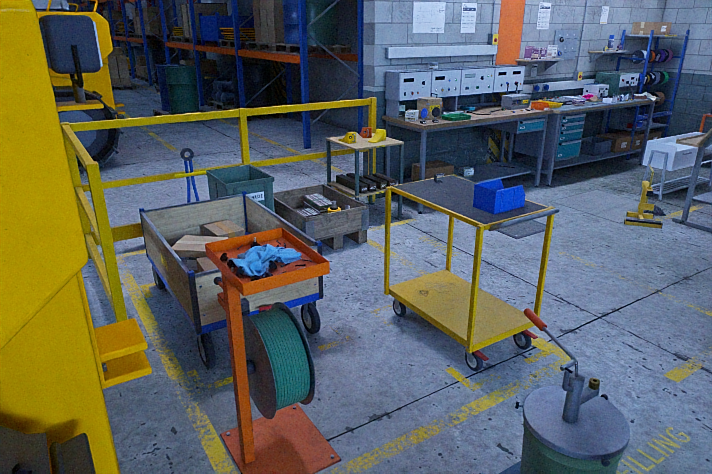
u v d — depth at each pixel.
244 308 2.096
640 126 7.575
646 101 6.722
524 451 1.721
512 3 5.986
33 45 0.607
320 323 3.199
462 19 5.672
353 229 4.522
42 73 0.620
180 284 2.904
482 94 6.102
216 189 4.339
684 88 7.532
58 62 0.797
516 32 6.158
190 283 2.677
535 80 6.585
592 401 1.728
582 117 6.178
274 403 2.035
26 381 1.309
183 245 3.353
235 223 3.999
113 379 1.929
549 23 6.402
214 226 3.754
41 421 1.361
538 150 6.320
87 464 1.209
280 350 2.035
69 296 1.300
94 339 1.610
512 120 5.638
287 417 2.560
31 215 0.660
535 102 5.970
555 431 1.601
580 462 1.548
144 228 3.576
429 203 2.877
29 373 1.307
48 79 0.626
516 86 6.080
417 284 3.461
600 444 1.553
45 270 0.689
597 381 1.656
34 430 1.358
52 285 0.700
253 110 4.670
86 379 1.390
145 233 3.583
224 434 2.454
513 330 2.964
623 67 7.465
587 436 1.580
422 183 3.228
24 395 1.317
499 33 6.023
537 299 3.021
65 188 0.671
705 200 4.921
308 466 2.277
